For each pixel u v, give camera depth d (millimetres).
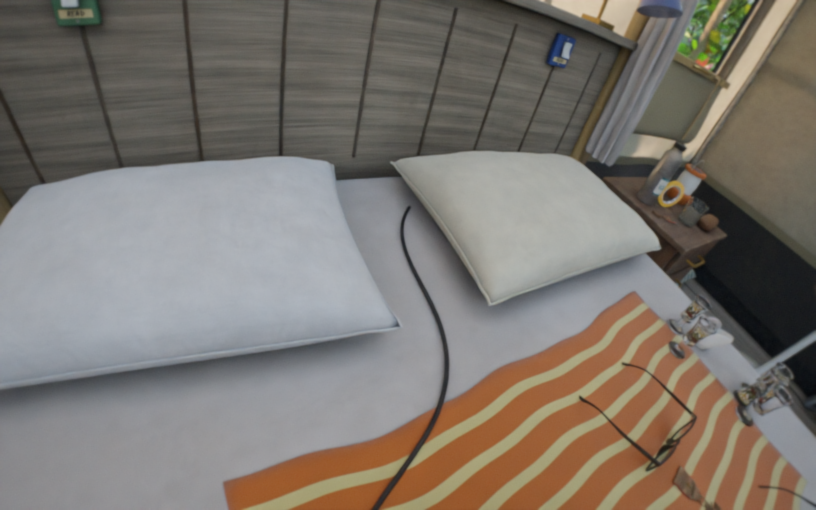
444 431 404
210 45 496
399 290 569
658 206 1095
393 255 627
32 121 435
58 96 433
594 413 453
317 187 542
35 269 299
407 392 439
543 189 656
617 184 1137
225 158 653
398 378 452
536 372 494
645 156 1494
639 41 775
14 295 277
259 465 331
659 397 490
